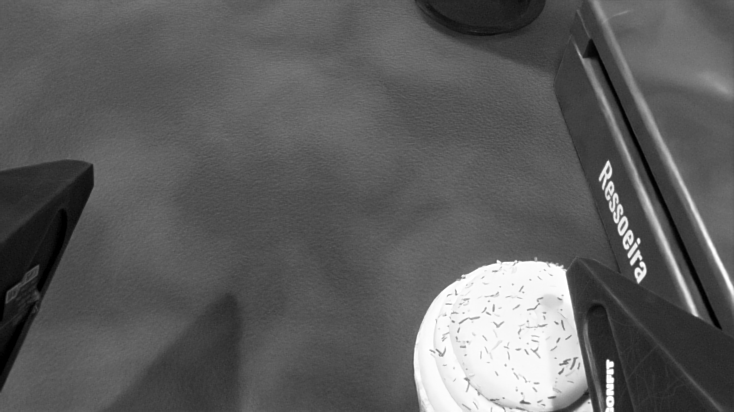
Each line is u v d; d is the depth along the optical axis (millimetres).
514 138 257
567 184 244
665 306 107
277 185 238
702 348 94
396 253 221
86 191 105
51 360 193
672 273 185
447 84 276
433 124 261
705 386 83
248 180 239
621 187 214
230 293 209
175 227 225
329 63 282
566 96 259
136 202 231
